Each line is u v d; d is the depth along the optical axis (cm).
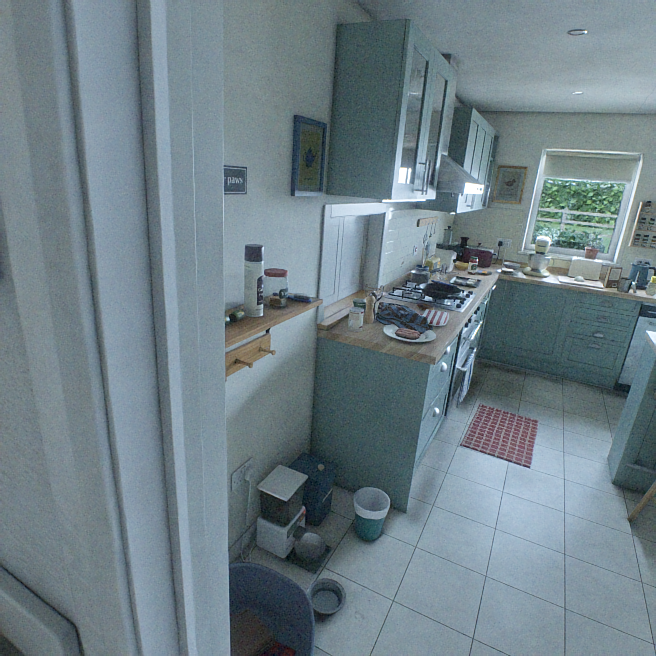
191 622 40.5
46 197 24.1
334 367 224.1
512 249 448.0
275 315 151.3
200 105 30.1
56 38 21.5
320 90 177.8
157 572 36.4
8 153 24.1
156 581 36.6
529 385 390.5
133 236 27.5
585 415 343.3
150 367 31.1
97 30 22.6
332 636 162.9
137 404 30.7
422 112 201.5
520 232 440.2
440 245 389.1
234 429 173.9
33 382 29.6
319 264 209.9
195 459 36.0
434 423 266.9
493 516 229.8
